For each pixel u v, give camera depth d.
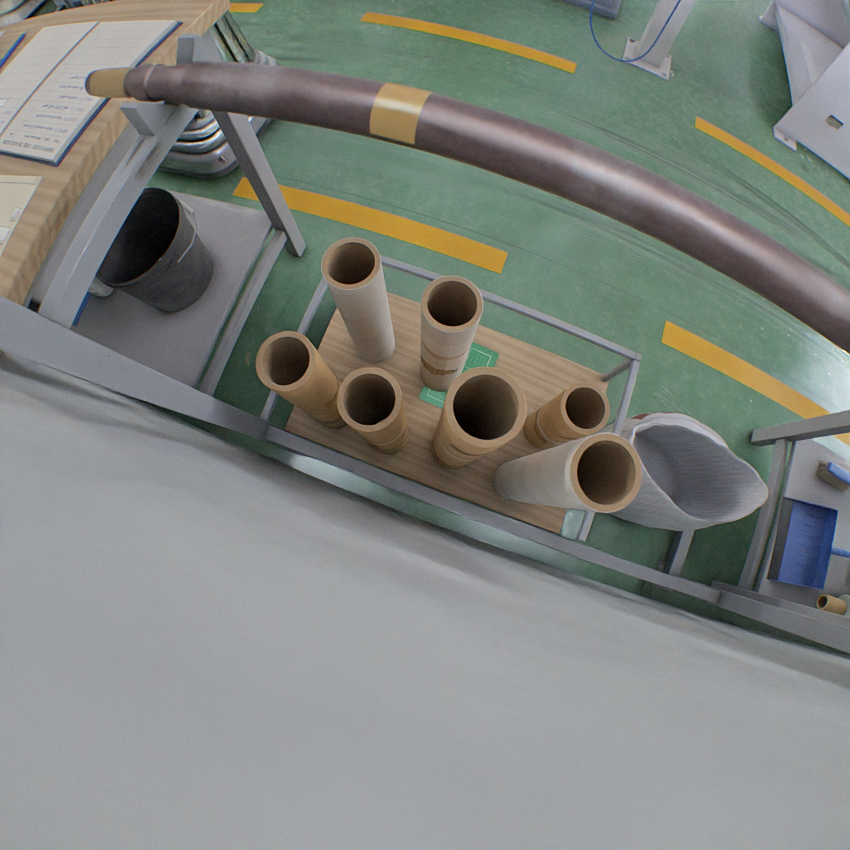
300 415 1.082
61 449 0.290
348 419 0.652
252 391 1.292
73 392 0.678
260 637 0.164
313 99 0.305
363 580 0.326
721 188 1.391
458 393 0.578
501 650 0.268
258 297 1.326
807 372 1.308
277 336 0.666
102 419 0.542
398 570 0.414
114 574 0.154
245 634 0.161
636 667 0.322
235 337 1.161
